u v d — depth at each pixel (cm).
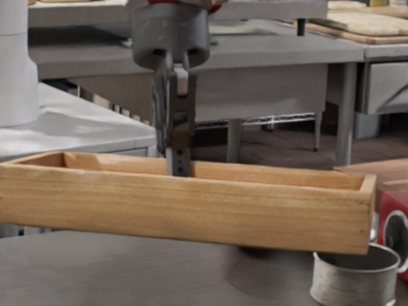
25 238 111.8
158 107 94.0
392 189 133.0
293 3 267.0
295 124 558.1
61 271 102.9
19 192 82.3
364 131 539.2
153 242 112.6
